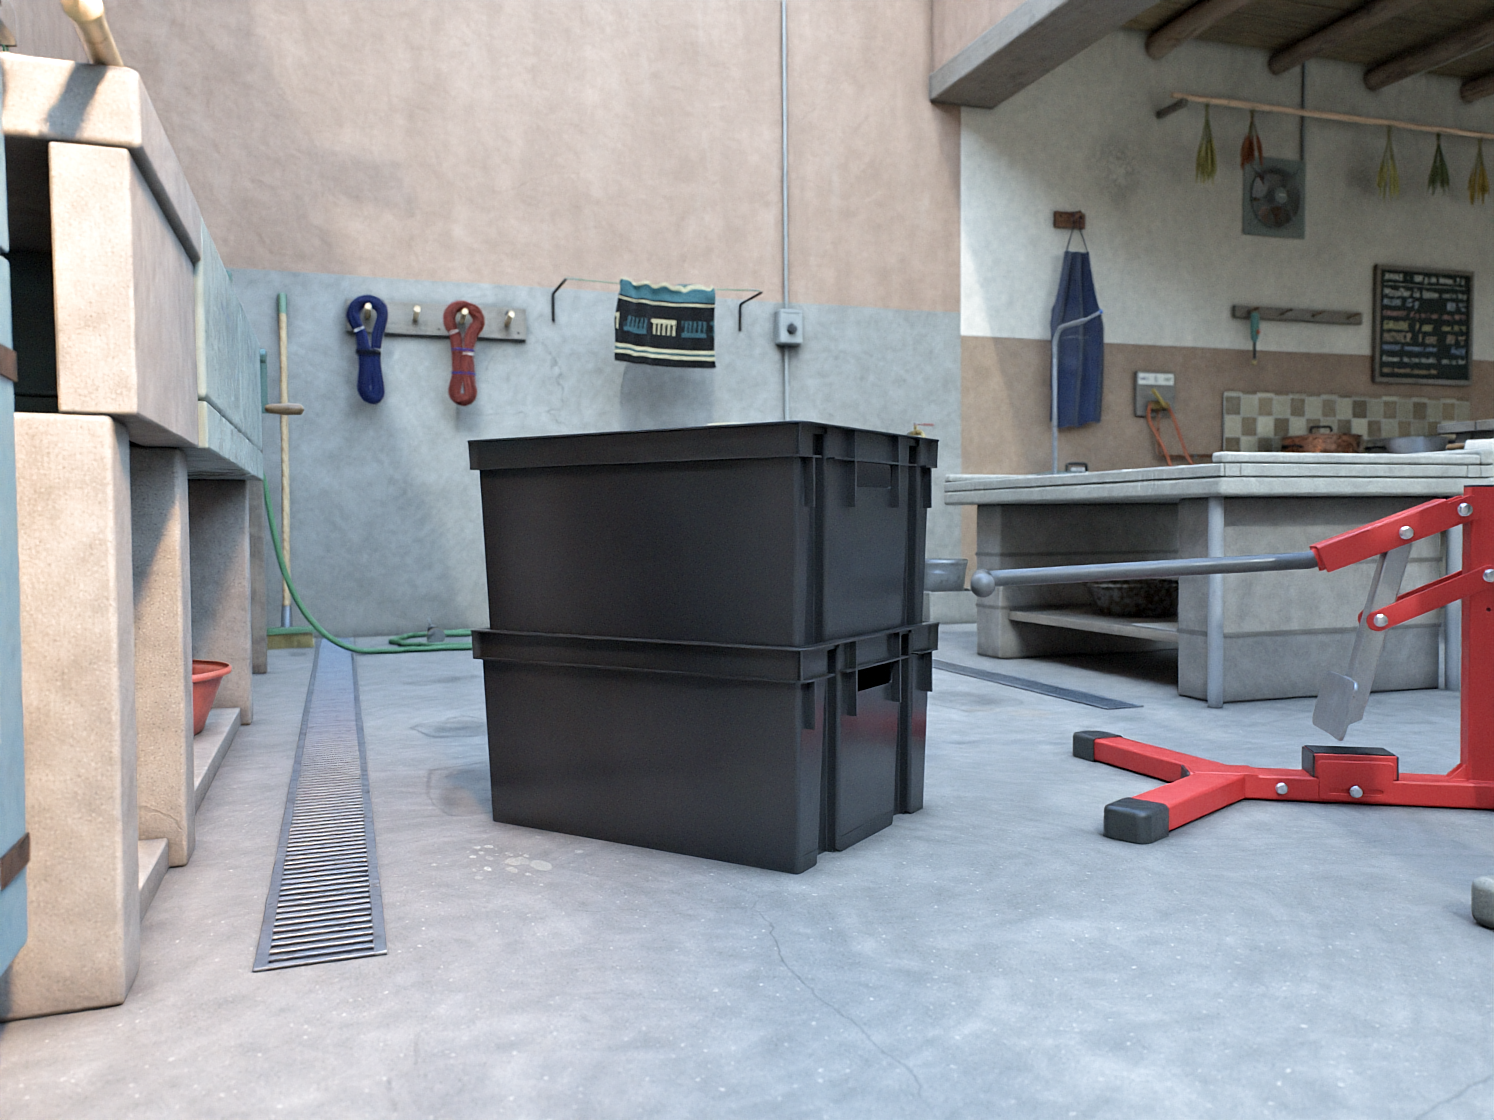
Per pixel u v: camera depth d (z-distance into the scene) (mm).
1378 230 5978
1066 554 3554
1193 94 5568
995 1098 848
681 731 1456
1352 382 5952
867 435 1506
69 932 1012
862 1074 885
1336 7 5249
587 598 1534
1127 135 5450
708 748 1436
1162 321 5547
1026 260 5287
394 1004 1022
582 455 1522
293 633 3970
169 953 1153
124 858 1034
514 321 4493
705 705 1434
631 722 1497
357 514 4344
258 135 4197
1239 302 5698
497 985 1061
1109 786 1825
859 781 1510
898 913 1243
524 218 4522
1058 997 1024
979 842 1513
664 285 4437
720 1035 953
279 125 4220
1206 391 5647
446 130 4415
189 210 1337
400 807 1729
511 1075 889
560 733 1563
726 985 1055
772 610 1384
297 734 2341
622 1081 877
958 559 4942
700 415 4784
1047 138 5305
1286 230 5773
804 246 4919
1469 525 1678
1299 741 2185
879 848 1489
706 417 4793
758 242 4848
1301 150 5796
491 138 4471
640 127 4667
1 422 904
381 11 4326
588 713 1535
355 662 3520
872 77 5003
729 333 4817
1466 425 3706
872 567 1536
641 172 4673
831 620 1443
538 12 4517
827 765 1467
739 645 1387
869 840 1526
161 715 1427
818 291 4946
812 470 1364
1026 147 5269
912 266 5093
